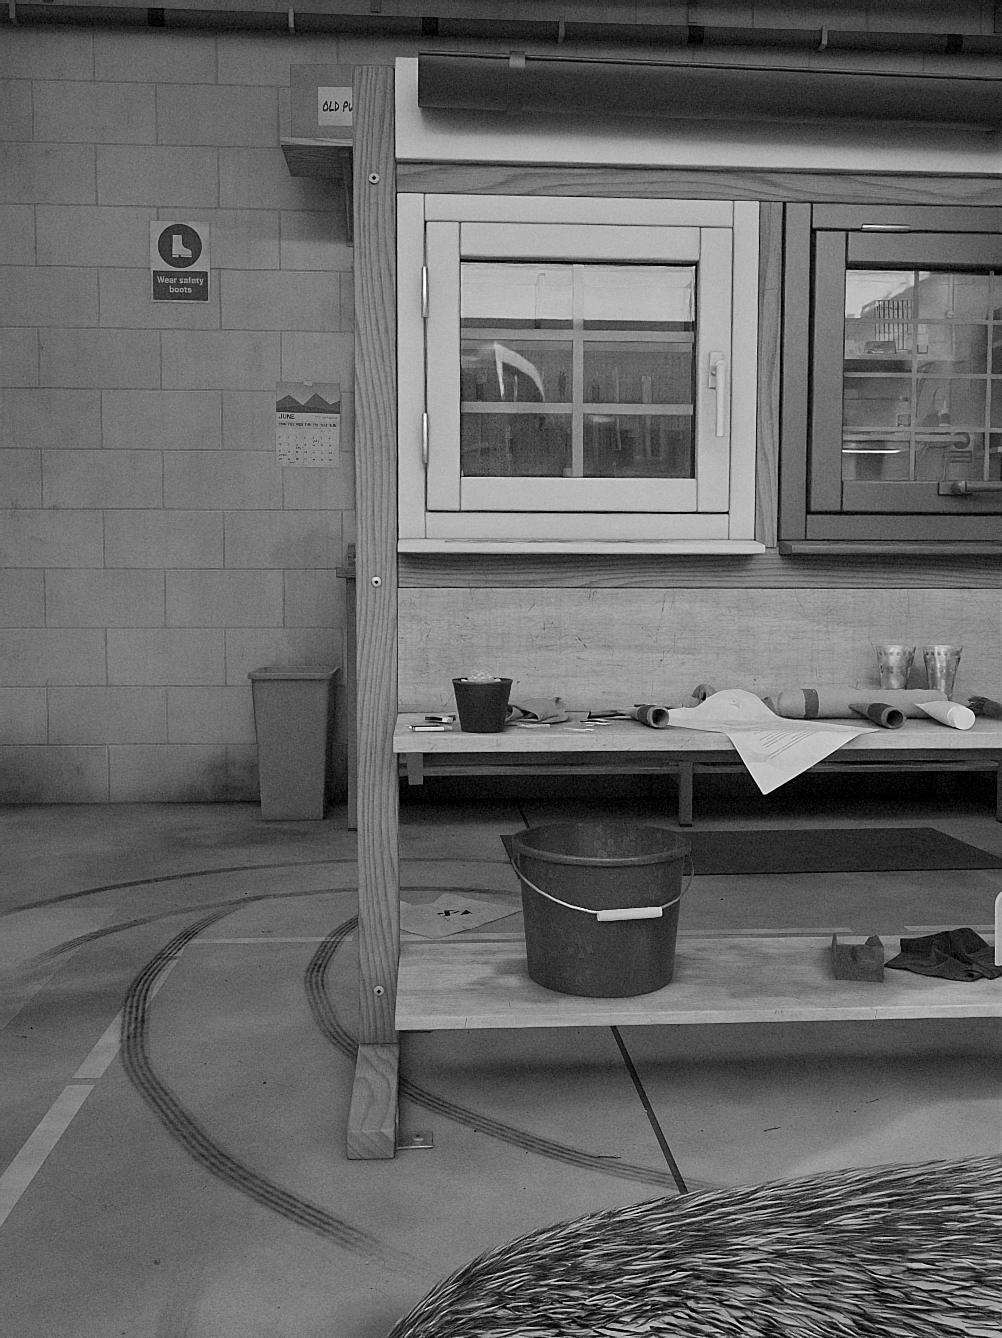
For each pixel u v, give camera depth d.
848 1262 0.511
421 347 2.005
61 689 4.628
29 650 4.611
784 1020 1.819
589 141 1.992
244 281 4.570
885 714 1.810
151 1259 1.499
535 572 2.053
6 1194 1.658
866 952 1.854
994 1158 0.585
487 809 4.544
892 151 2.027
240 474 4.618
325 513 4.650
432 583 2.042
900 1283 0.494
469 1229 1.570
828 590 2.083
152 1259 1.499
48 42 4.464
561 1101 1.962
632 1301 0.547
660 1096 1.982
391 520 2.025
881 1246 0.512
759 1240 0.540
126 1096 1.979
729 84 1.891
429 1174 1.717
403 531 2.024
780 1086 2.022
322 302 4.594
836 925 2.988
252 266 4.568
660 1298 0.540
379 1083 1.922
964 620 2.103
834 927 2.971
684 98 1.903
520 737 1.732
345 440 4.636
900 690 1.954
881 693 1.941
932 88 1.910
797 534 2.069
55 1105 1.943
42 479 4.571
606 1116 1.907
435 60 1.855
